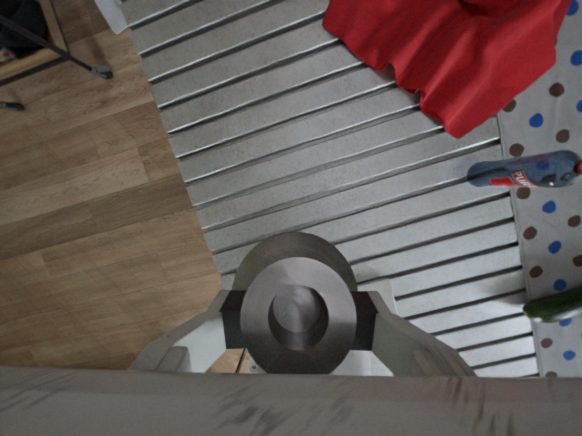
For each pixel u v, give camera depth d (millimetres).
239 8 316
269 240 152
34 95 1085
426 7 296
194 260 1169
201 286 1190
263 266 144
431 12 284
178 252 1168
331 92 326
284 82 327
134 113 1069
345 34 304
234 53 325
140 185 1124
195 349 71
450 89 300
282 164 346
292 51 320
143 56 342
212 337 77
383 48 306
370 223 352
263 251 149
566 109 309
